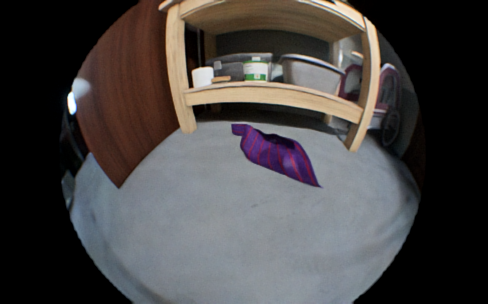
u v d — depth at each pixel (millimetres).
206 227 187
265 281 91
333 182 254
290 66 334
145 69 240
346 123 770
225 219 205
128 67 146
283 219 197
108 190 194
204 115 814
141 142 348
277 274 100
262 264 123
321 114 693
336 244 112
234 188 273
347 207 176
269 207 225
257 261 129
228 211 221
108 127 158
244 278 100
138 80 234
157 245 126
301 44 409
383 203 108
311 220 182
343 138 487
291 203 227
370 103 189
